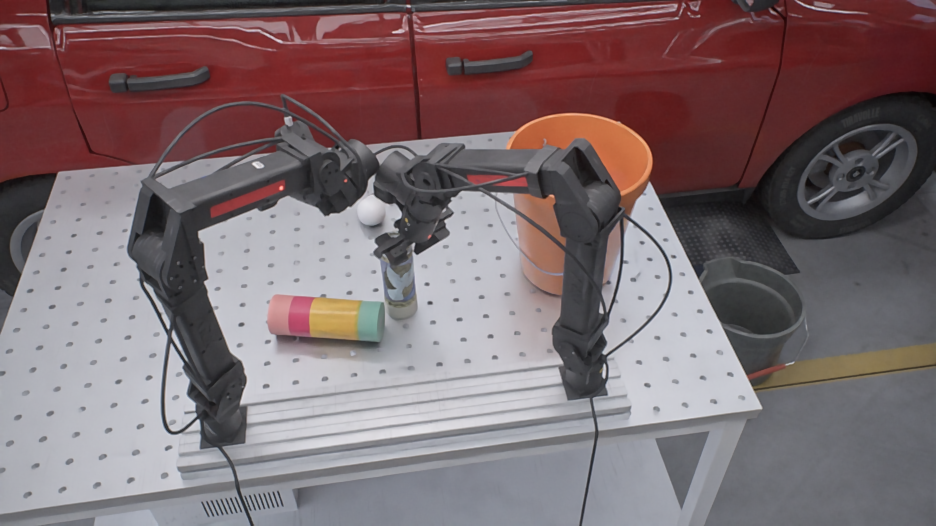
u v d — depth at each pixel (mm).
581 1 2051
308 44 1974
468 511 1805
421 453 1302
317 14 1957
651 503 1821
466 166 1145
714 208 2756
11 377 1411
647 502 1823
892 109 2414
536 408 1326
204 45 1934
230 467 1265
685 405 1381
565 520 1791
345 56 2001
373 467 1306
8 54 1873
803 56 2214
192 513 1746
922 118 2459
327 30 1973
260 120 2056
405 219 1301
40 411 1360
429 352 1453
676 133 2326
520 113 2176
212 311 1108
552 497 1831
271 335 1481
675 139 2346
